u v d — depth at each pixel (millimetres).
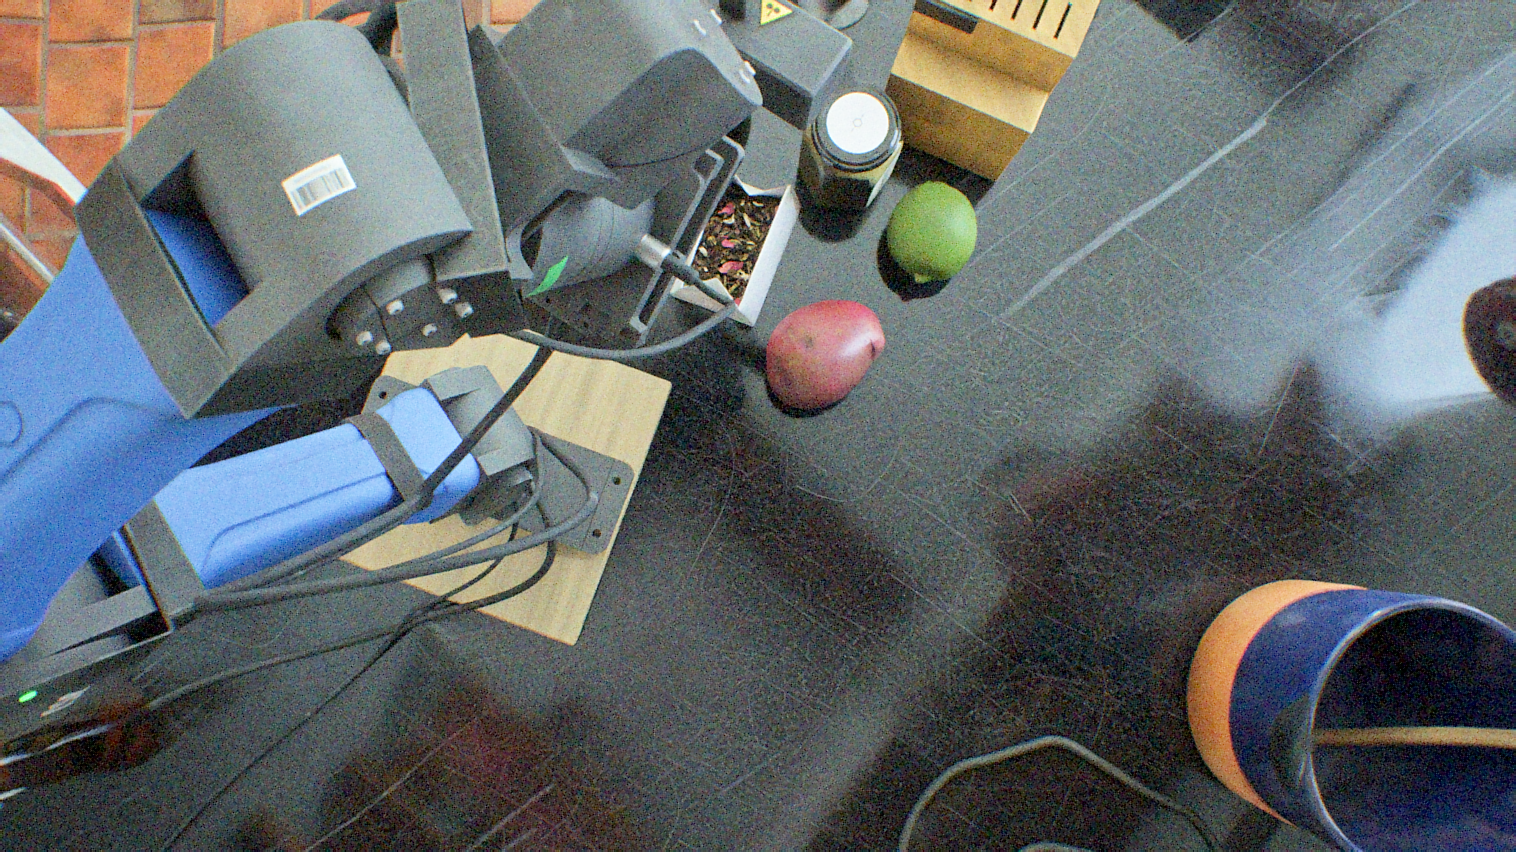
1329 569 710
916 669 703
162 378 234
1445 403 721
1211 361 722
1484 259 730
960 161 723
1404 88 742
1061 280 727
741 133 736
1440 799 607
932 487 714
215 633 703
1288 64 743
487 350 709
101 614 359
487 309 264
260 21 1648
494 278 242
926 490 714
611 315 405
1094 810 695
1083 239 730
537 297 418
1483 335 725
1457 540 712
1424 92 741
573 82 260
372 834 691
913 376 721
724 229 712
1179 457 716
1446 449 718
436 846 691
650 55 252
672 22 256
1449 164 737
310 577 707
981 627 705
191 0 1651
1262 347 723
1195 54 743
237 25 1648
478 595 694
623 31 253
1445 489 715
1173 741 699
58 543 279
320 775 695
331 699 697
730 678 702
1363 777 680
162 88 1637
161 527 396
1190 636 705
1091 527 712
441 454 528
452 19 258
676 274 387
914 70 647
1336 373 722
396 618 704
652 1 255
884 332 723
